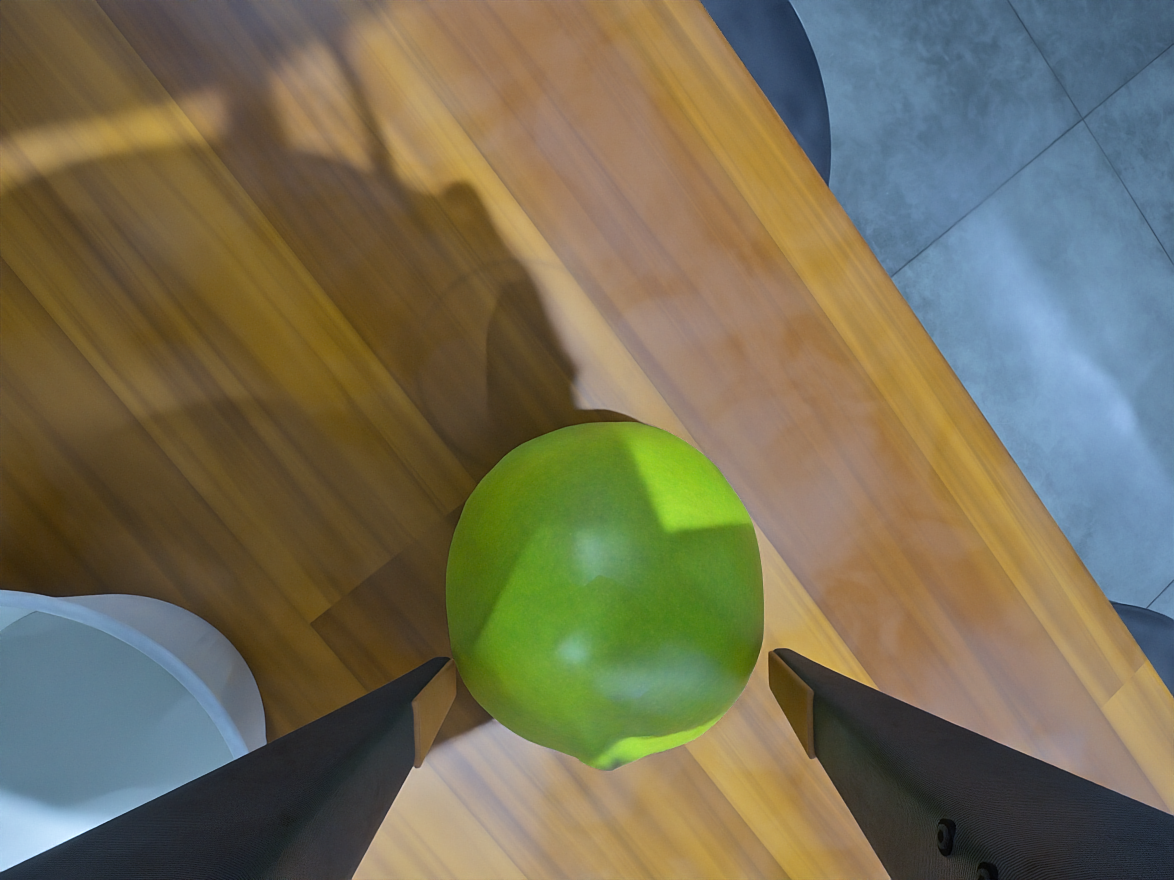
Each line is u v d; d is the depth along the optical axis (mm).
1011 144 1069
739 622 148
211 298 187
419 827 196
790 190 218
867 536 222
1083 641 237
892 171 1030
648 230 210
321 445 192
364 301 194
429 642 197
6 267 178
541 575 141
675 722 147
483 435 200
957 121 1052
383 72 196
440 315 198
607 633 138
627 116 209
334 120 193
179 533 185
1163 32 1126
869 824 105
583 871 204
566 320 205
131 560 183
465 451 199
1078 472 1086
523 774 201
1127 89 1111
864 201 1021
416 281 197
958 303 1049
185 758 180
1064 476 1081
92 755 176
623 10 209
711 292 213
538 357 203
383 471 195
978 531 230
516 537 145
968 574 229
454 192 199
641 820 208
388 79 196
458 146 199
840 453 221
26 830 173
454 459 198
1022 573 233
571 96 206
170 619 164
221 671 158
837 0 1016
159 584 184
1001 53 1067
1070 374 1085
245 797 90
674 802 210
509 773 201
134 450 183
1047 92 1082
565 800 204
